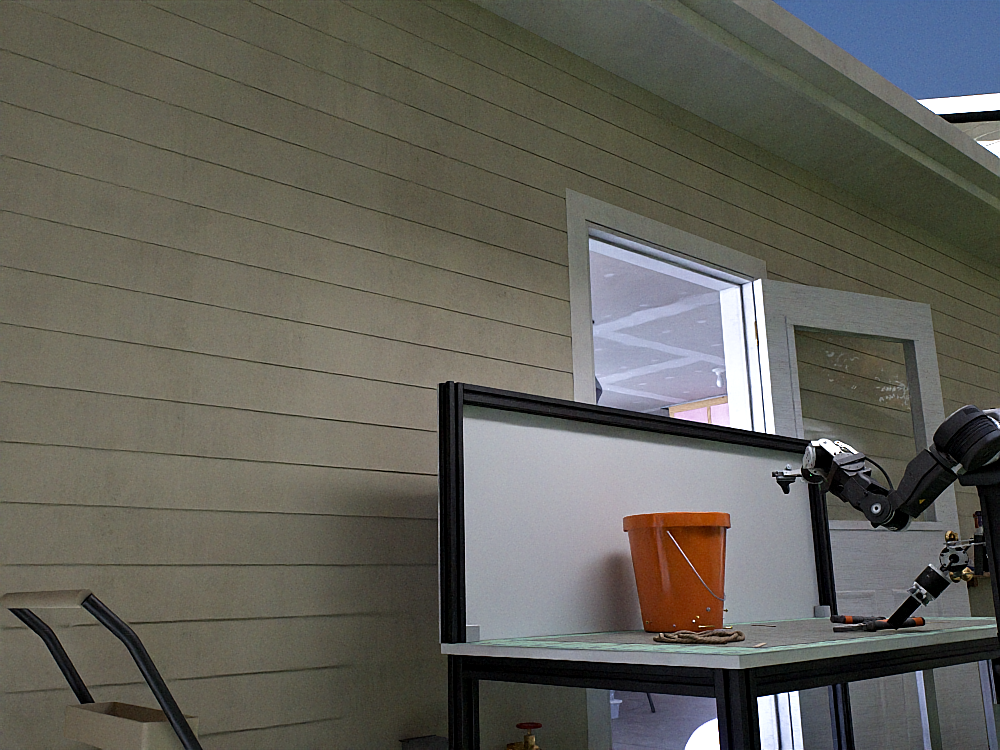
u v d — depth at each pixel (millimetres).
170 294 2062
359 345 2374
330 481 2245
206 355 2096
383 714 2225
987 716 2760
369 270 2437
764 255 3753
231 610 2021
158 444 1983
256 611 2058
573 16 2973
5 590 1743
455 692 1995
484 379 2632
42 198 1919
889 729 3409
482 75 2858
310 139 2388
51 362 1871
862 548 3544
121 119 2063
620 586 2445
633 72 3304
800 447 3096
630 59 3222
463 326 2618
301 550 2158
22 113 1926
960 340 4899
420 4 2741
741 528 2856
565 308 2913
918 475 1874
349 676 2183
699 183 3535
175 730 1443
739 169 3747
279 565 2119
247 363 2159
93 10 2067
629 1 2904
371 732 2193
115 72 2073
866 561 3539
